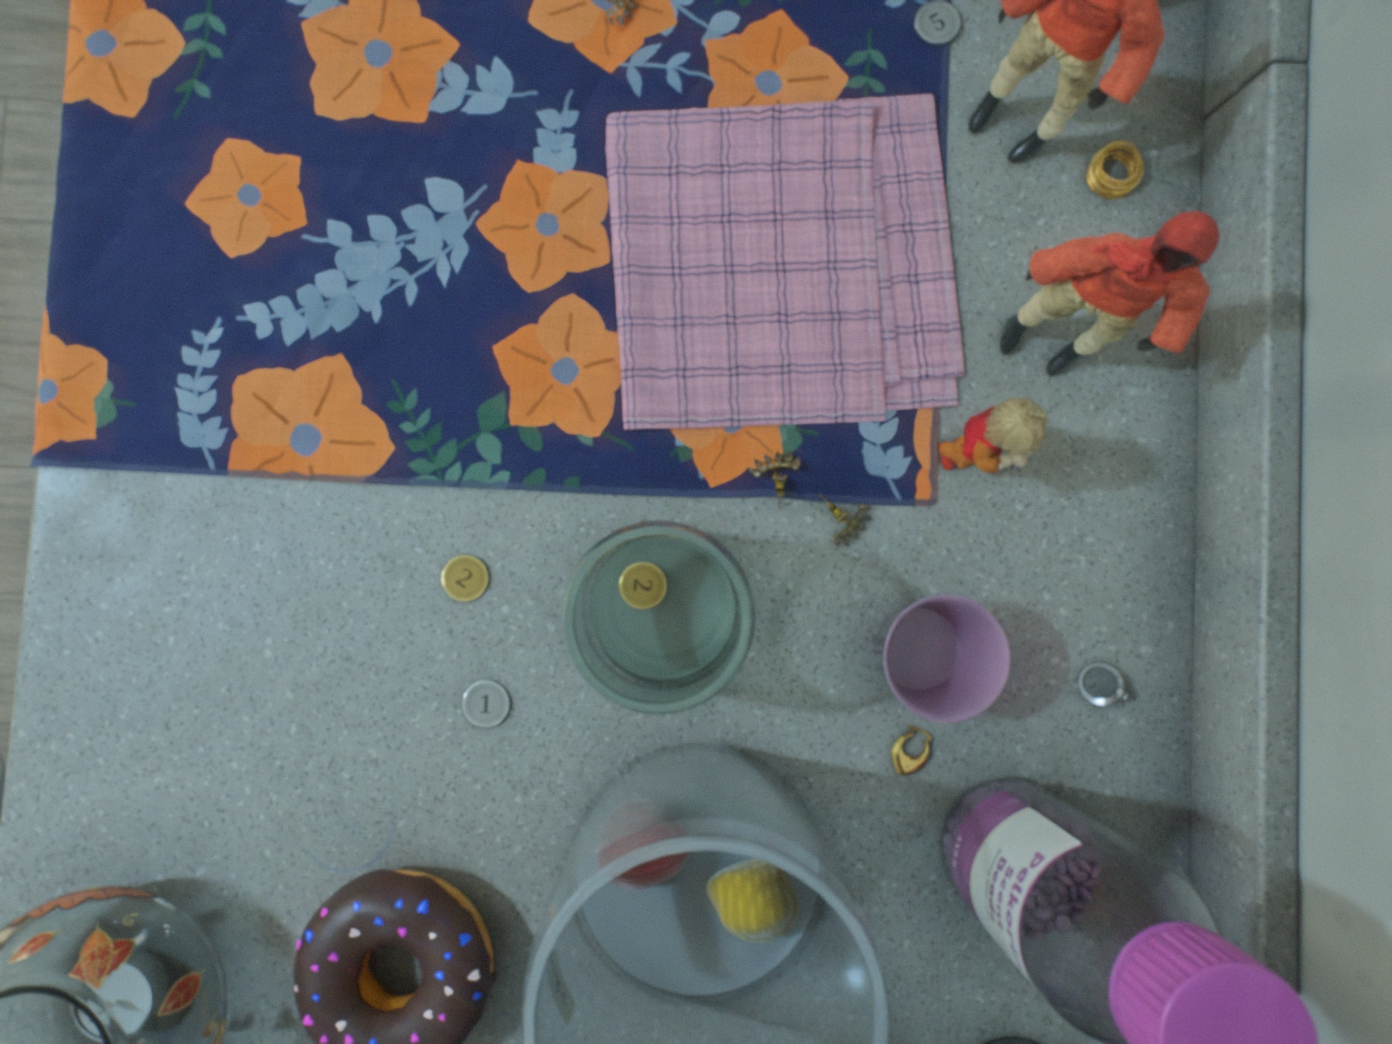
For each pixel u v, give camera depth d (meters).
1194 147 0.513
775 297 0.501
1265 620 0.437
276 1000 0.483
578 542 0.498
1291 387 0.444
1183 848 0.490
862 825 0.490
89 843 0.488
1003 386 0.505
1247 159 0.469
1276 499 0.440
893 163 0.508
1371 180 0.411
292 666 0.494
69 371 0.499
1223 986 0.287
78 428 0.498
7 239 1.435
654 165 0.505
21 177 1.441
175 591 0.496
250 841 0.488
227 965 0.484
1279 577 0.438
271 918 0.486
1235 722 0.454
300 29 0.513
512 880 0.488
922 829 0.490
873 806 0.491
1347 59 0.431
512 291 0.505
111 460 0.498
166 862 0.487
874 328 0.501
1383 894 0.384
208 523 0.498
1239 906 0.444
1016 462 0.425
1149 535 0.500
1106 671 0.496
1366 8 0.422
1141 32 0.393
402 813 0.489
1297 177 0.450
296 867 0.487
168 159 0.508
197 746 0.491
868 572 0.498
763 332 0.500
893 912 0.488
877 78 0.514
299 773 0.490
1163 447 0.503
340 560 0.497
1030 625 0.497
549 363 0.502
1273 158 0.451
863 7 0.516
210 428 0.500
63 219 0.503
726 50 0.514
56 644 0.494
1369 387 0.404
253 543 0.497
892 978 0.485
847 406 0.500
